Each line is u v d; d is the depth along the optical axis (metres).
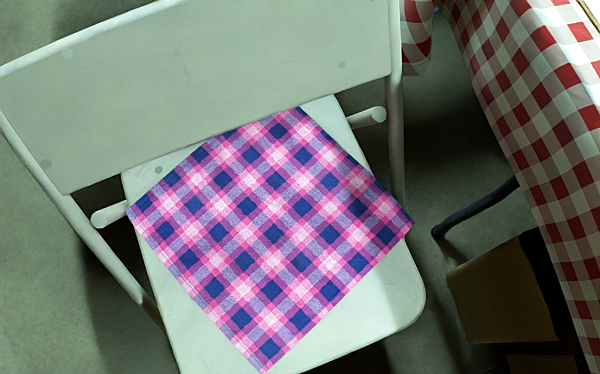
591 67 0.362
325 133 0.680
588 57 0.365
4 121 0.402
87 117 0.437
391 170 0.664
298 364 0.577
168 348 0.985
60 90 0.407
